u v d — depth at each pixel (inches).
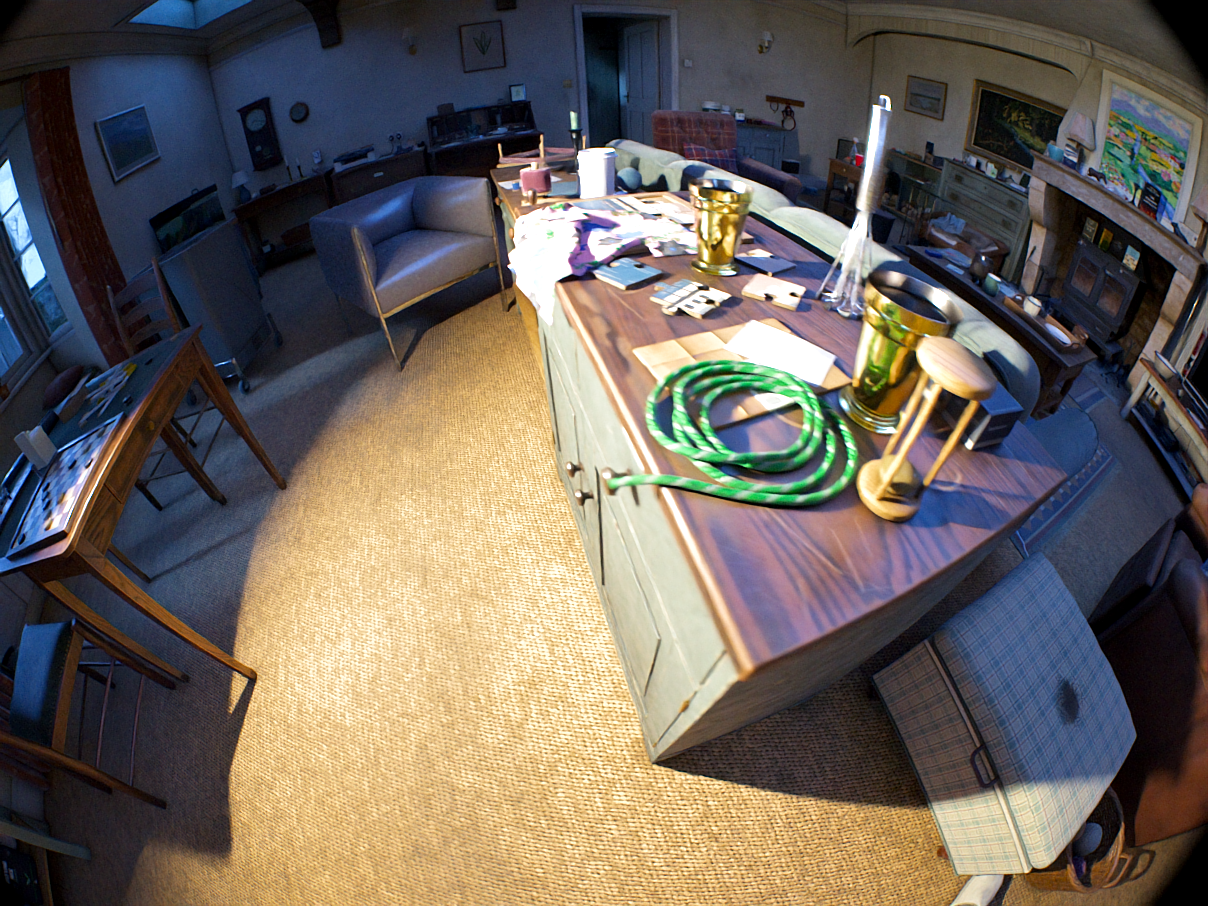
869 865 21.97
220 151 100.21
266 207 118.71
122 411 26.85
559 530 50.81
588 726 35.42
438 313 90.47
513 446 60.66
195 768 27.79
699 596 12.76
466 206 71.33
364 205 72.56
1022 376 15.59
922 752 24.38
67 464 21.60
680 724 18.77
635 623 25.96
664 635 18.50
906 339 10.32
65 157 28.93
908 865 20.64
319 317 97.58
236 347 72.41
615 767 32.57
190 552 48.87
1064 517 43.11
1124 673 17.51
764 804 28.60
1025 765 14.22
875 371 11.92
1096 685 15.16
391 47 102.57
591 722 35.68
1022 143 82.42
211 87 82.83
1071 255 83.57
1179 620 11.65
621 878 25.19
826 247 27.20
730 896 22.86
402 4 90.79
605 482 17.69
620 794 30.77
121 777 23.16
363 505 54.54
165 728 30.12
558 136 146.62
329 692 37.01
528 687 38.26
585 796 30.79
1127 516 39.80
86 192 39.23
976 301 61.09
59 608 37.91
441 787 31.15
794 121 153.34
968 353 7.99
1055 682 17.25
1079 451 23.91
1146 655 15.07
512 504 53.75
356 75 106.09
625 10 110.57
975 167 99.82
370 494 55.83
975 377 7.32
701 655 13.62
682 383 14.27
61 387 51.44
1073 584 35.58
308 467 60.08
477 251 74.87
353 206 71.55
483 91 126.00
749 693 14.35
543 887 24.74
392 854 25.96
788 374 14.39
